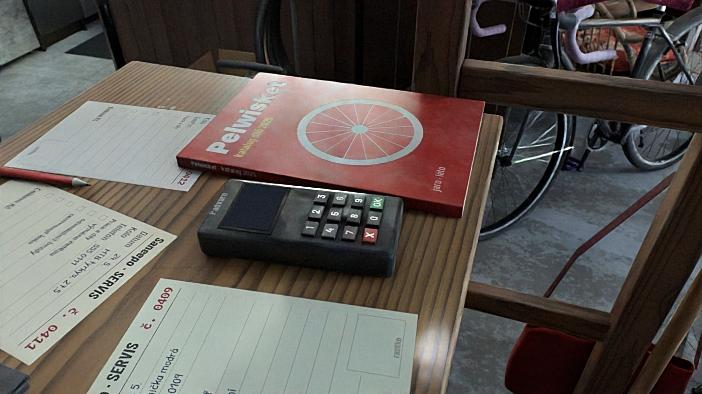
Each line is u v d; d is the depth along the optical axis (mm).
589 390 935
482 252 2010
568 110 652
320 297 411
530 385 1072
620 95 622
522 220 2154
